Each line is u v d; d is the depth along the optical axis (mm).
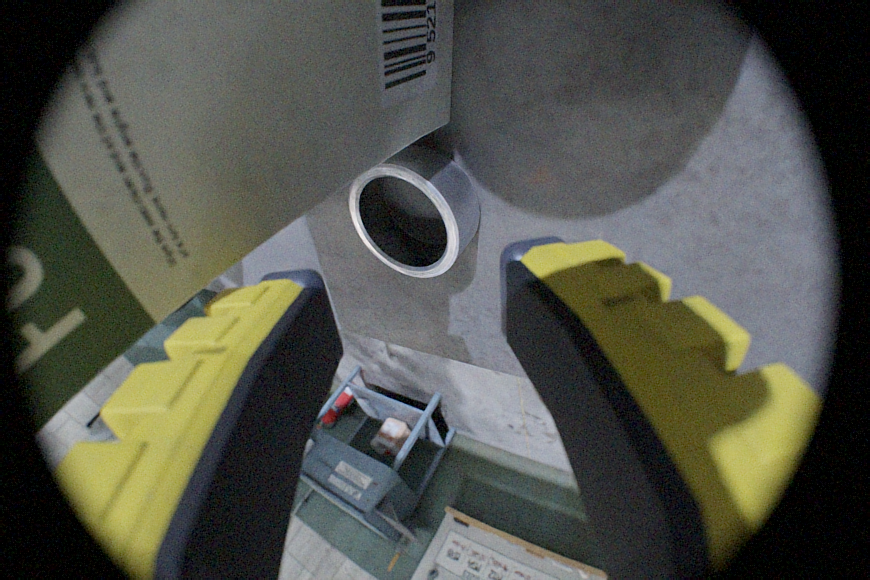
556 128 95
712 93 68
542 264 55
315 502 2287
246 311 52
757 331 96
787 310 86
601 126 88
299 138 60
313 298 59
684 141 79
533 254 59
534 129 99
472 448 2338
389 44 71
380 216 147
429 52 86
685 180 84
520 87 93
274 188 59
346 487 1780
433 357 1915
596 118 88
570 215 111
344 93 65
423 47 83
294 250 225
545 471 2051
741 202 78
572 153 98
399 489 1868
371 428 2718
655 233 98
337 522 2127
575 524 1733
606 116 86
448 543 1836
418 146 121
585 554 1583
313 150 64
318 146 65
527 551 1622
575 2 72
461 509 2008
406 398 2525
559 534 1717
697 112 72
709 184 81
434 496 2125
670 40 66
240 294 57
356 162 78
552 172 105
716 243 89
